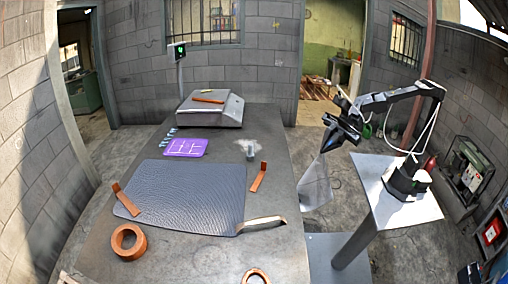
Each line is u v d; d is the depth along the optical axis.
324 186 0.584
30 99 0.665
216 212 0.528
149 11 1.802
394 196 0.552
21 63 0.484
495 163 0.570
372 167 0.708
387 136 2.510
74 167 1.247
